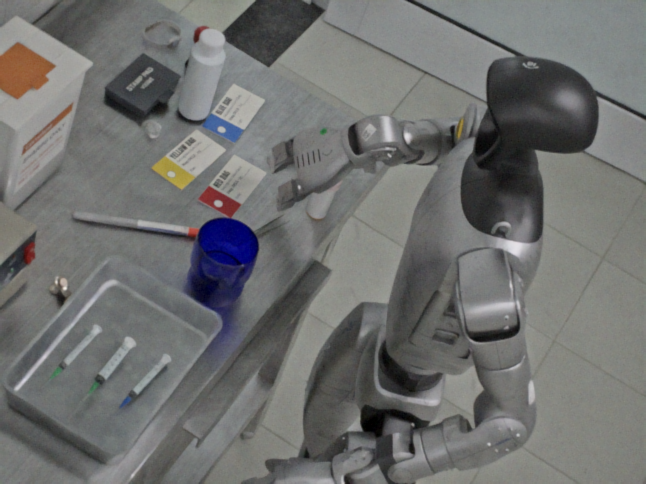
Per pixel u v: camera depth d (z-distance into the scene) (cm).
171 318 193.0
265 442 283.5
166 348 189.9
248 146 216.6
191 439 203.8
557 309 325.0
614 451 303.9
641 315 330.3
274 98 224.4
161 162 209.9
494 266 171.2
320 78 352.9
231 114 219.6
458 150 184.8
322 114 224.9
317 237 208.7
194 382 187.8
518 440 181.0
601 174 356.7
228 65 226.5
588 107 164.6
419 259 180.7
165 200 205.9
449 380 304.7
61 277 189.8
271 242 206.0
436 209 180.3
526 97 162.9
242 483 191.1
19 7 207.8
